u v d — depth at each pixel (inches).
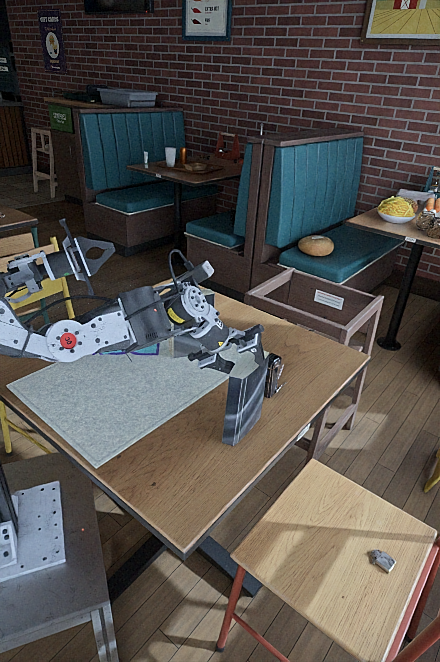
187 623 50.09
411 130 117.82
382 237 120.71
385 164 125.25
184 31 149.44
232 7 136.51
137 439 34.56
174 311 28.60
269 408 38.91
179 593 52.91
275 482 68.29
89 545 38.16
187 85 157.98
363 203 133.48
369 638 33.56
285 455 73.31
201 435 35.50
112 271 134.55
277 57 133.43
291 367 44.64
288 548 39.58
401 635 34.46
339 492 45.32
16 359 42.94
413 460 74.10
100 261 37.63
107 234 146.66
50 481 43.72
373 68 118.03
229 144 156.05
